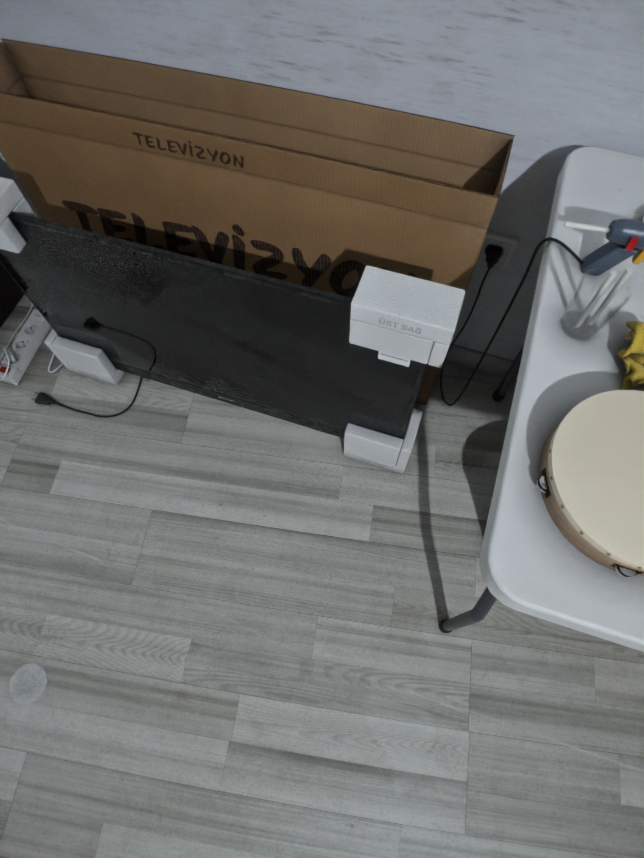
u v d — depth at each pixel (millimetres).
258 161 894
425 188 830
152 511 1339
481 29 759
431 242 935
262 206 993
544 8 710
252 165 908
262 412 1399
